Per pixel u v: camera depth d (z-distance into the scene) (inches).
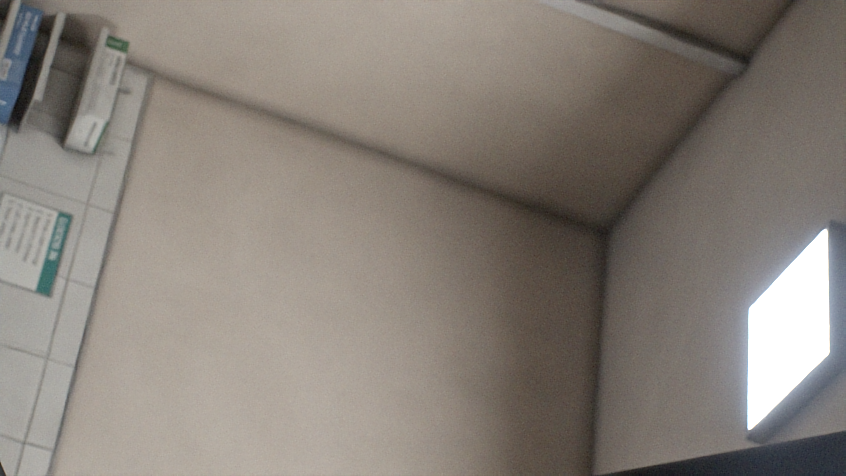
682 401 165.05
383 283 181.81
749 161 167.95
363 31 178.07
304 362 173.92
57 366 164.17
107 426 163.25
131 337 168.66
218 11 178.04
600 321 189.12
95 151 176.43
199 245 176.38
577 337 187.01
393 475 171.13
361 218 184.91
